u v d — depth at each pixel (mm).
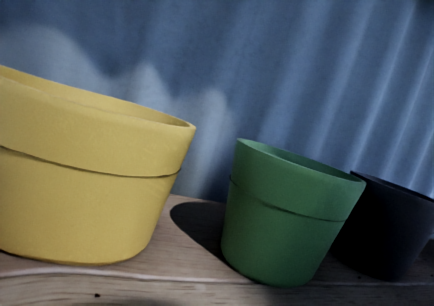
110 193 114
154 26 221
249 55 275
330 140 350
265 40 277
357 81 336
